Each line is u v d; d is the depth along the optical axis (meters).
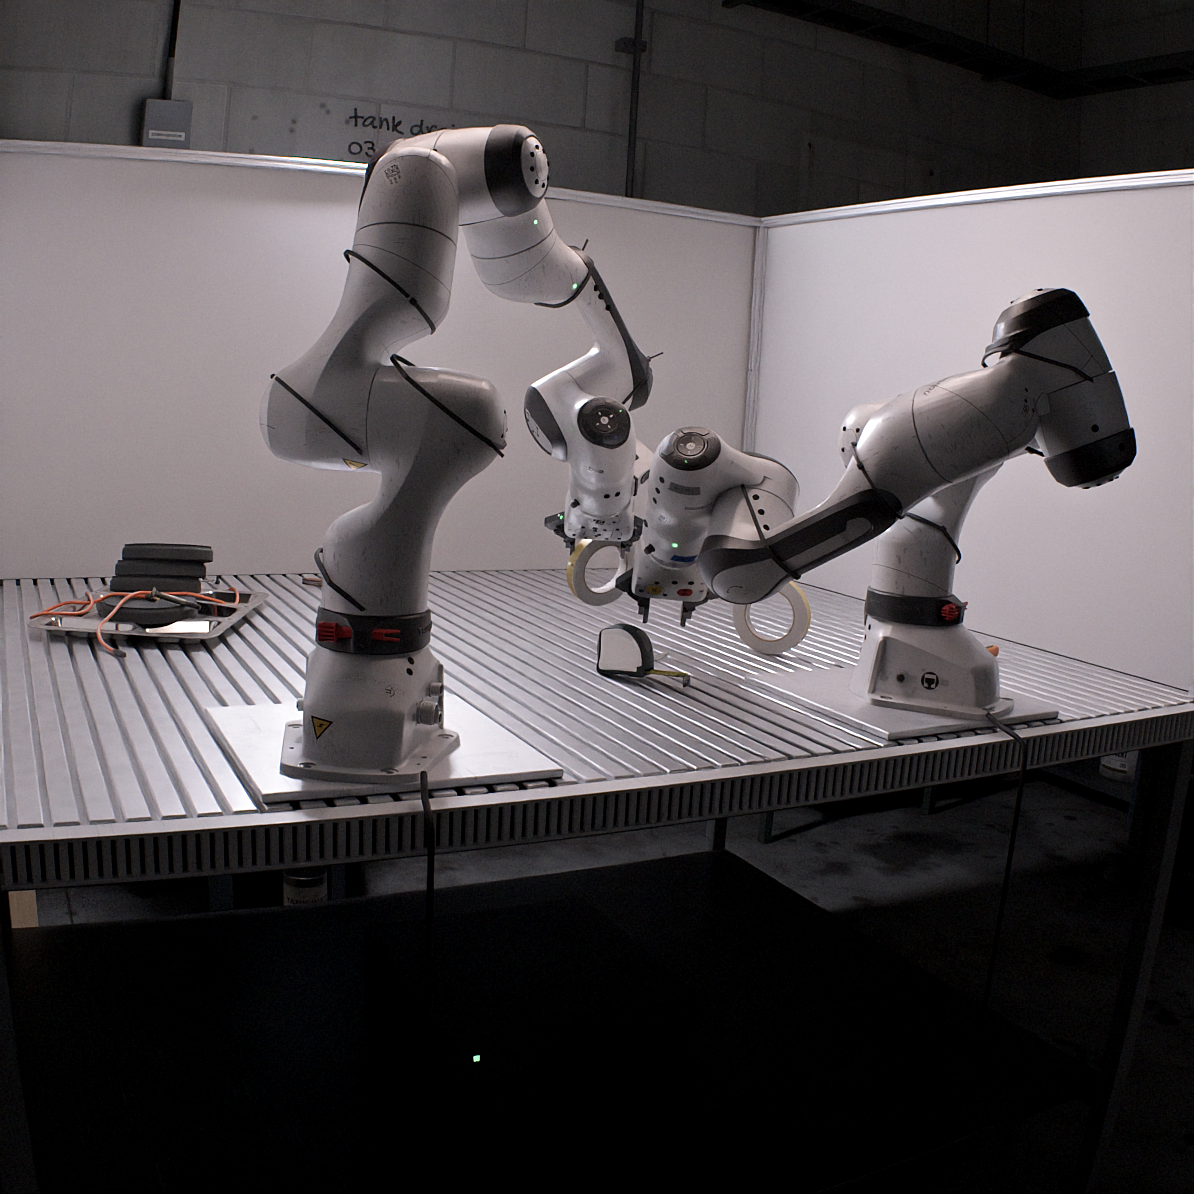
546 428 1.613
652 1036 1.765
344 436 1.185
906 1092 1.829
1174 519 1.781
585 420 1.559
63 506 2.136
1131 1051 1.811
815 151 3.763
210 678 1.519
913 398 1.265
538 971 1.835
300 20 2.948
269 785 1.107
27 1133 1.014
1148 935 1.766
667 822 1.242
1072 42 4.251
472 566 2.541
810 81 3.714
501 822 1.157
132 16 2.744
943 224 2.218
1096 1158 1.830
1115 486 1.885
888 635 1.561
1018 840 3.679
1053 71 3.903
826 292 2.543
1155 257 1.787
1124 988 1.800
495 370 2.495
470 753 1.255
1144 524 1.834
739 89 3.596
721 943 2.376
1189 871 3.413
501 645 1.835
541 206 1.454
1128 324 1.845
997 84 4.093
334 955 2.209
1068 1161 1.971
